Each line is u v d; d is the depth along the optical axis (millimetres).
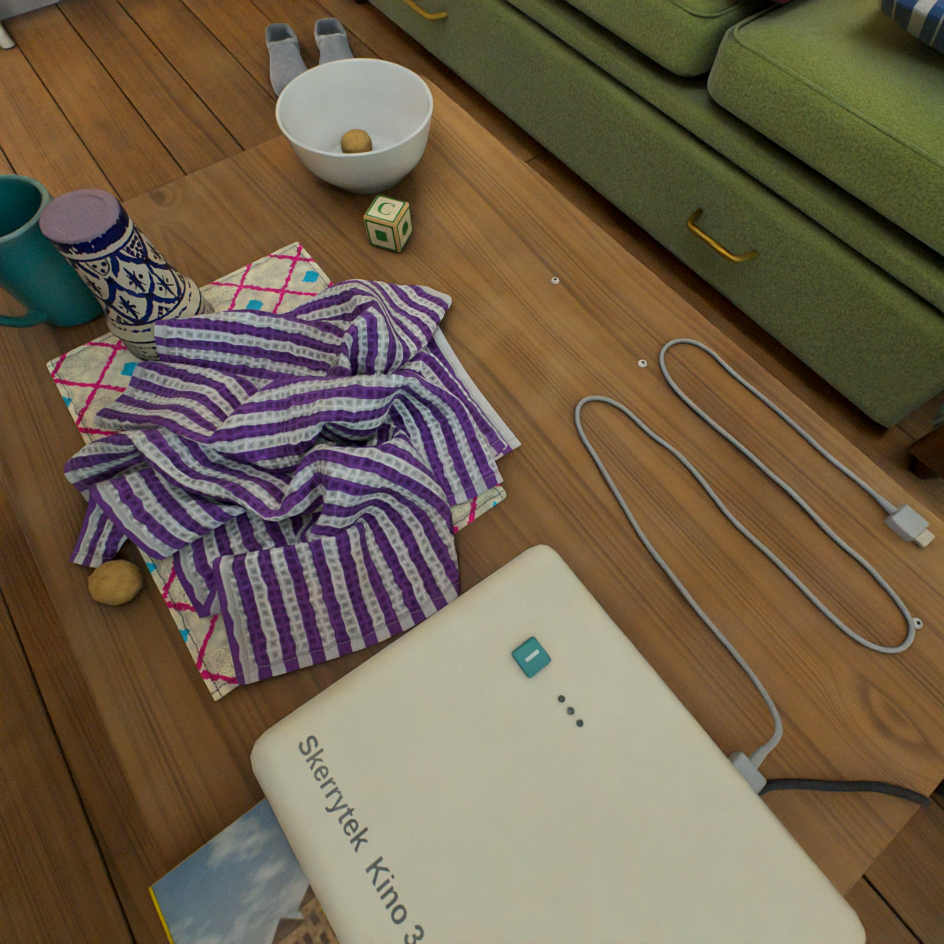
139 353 454
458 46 1146
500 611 289
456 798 243
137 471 390
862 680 365
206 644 366
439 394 400
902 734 351
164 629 375
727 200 829
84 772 703
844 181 678
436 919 220
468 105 1296
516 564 307
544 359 474
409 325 457
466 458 416
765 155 755
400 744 250
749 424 448
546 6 914
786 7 717
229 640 360
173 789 335
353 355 420
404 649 273
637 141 904
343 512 361
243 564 363
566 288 509
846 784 329
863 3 696
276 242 530
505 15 992
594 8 828
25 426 442
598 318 494
